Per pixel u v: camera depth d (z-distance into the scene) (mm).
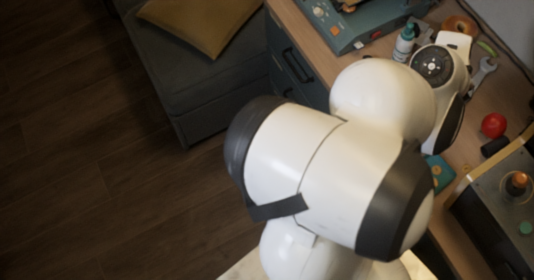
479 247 1000
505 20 1245
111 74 2266
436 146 769
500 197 890
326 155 434
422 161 439
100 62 2303
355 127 464
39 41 2392
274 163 450
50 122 2159
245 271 1089
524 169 890
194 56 1755
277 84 1721
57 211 1954
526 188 877
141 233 1897
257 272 1087
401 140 462
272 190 458
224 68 1736
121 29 2394
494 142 1079
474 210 957
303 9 1331
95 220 1929
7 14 2501
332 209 426
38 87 2255
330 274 492
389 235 406
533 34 1171
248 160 470
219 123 1960
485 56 1250
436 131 759
